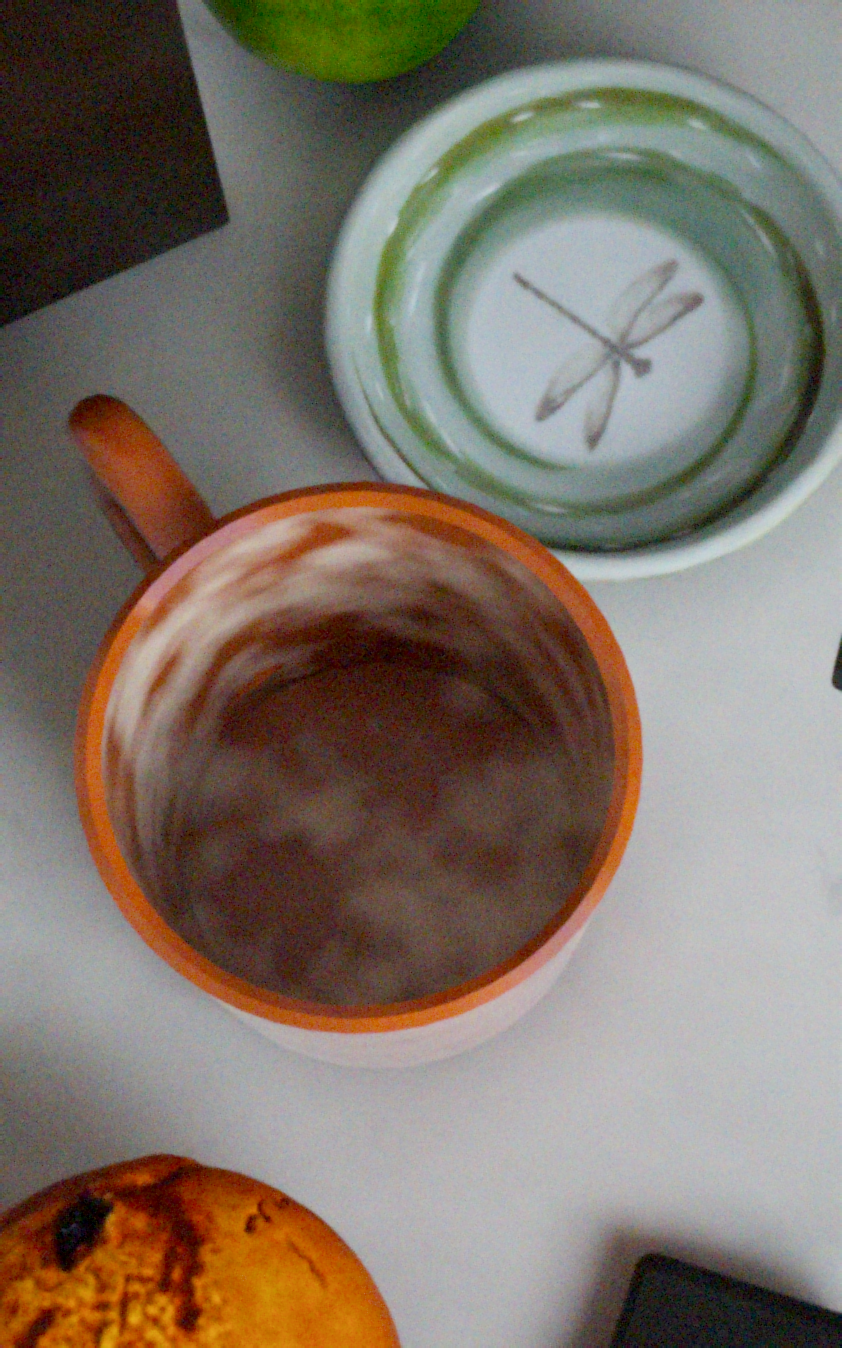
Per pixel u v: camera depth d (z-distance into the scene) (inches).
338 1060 20.64
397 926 21.30
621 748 18.02
